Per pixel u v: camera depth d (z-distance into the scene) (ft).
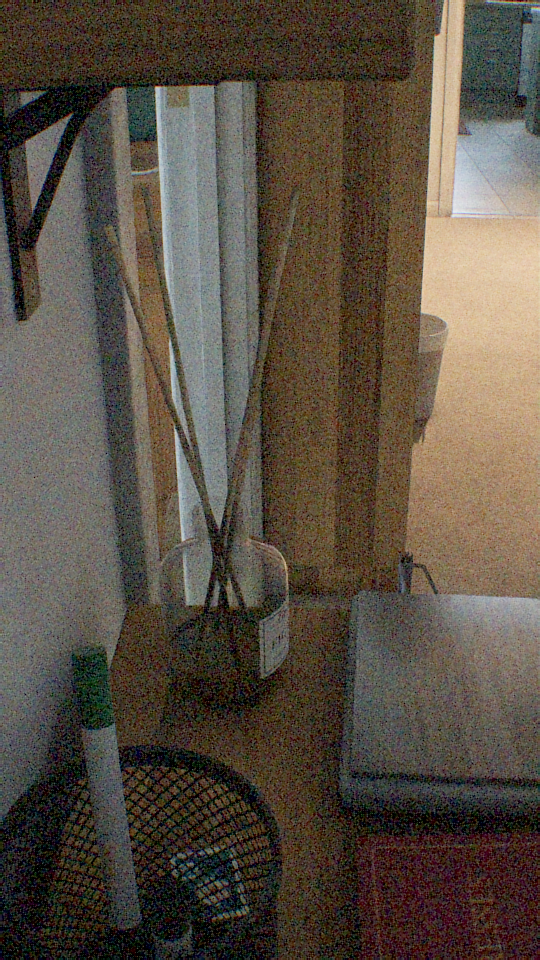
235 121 4.516
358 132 4.777
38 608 1.384
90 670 0.896
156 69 0.354
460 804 1.239
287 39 0.346
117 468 1.865
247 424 1.254
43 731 1.408
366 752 1.277
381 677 1.410
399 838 1.186
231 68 0.352
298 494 5.862
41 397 1.381
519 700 1.360
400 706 1.355
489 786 1.236
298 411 5.585
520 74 26.029
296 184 4.929
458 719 1.329
